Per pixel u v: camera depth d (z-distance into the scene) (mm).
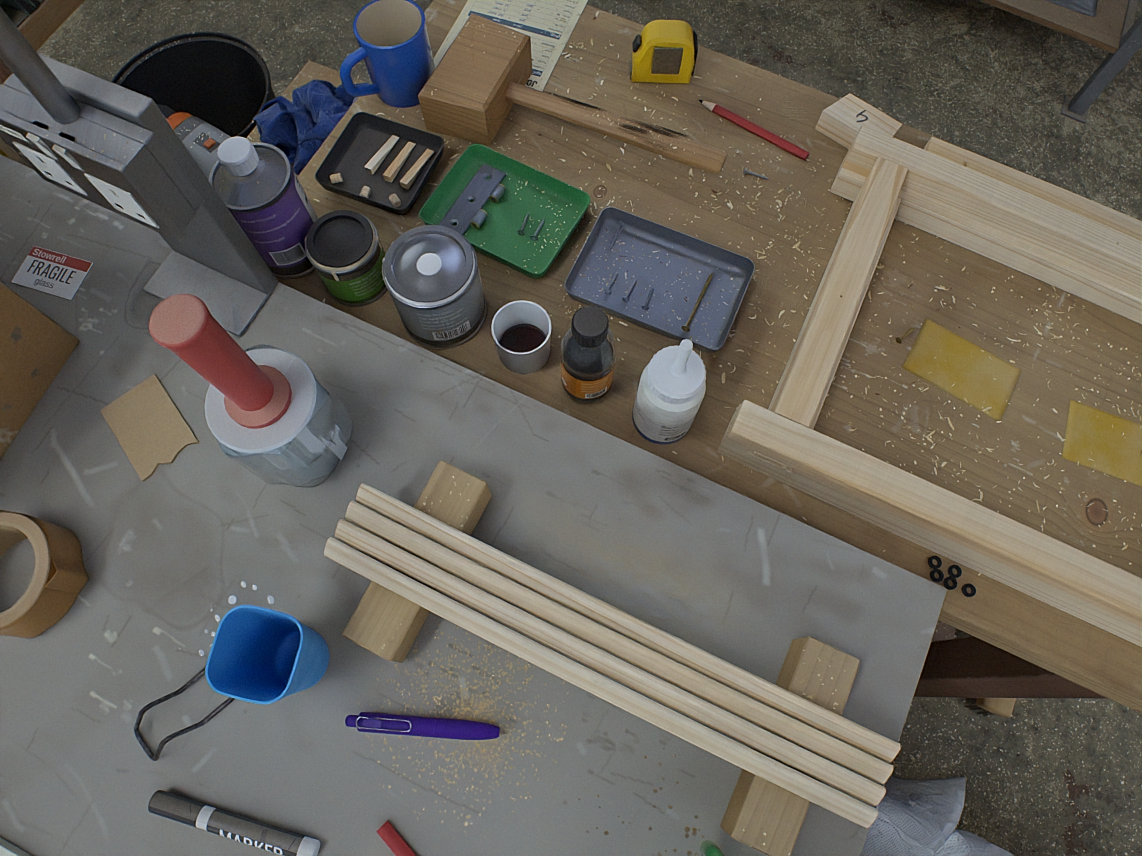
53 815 562
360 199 827
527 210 838
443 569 586
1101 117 1894
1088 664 678
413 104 884
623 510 653
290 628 599
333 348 702
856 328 794
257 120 1178
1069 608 681
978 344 790
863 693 603
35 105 501
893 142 794
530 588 576
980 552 663
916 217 824
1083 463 745
